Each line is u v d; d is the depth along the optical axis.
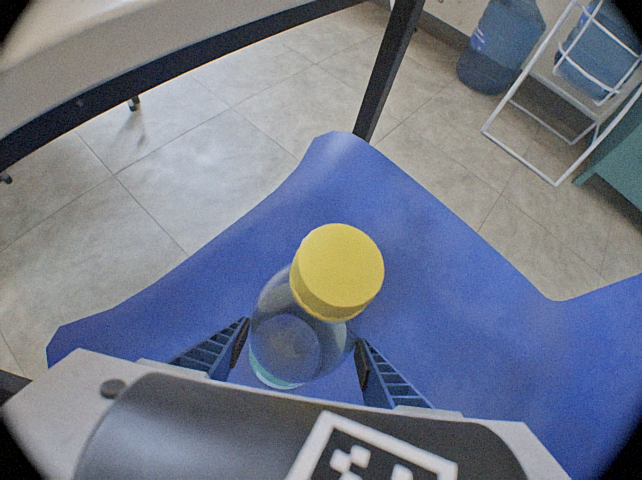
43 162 0.882
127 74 0.139
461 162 1.194
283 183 0.452
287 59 1.333
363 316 0.361
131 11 0.087
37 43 0.072
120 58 0.094
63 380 0.068
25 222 0.780
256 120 1.114
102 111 0.140
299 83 1.261
